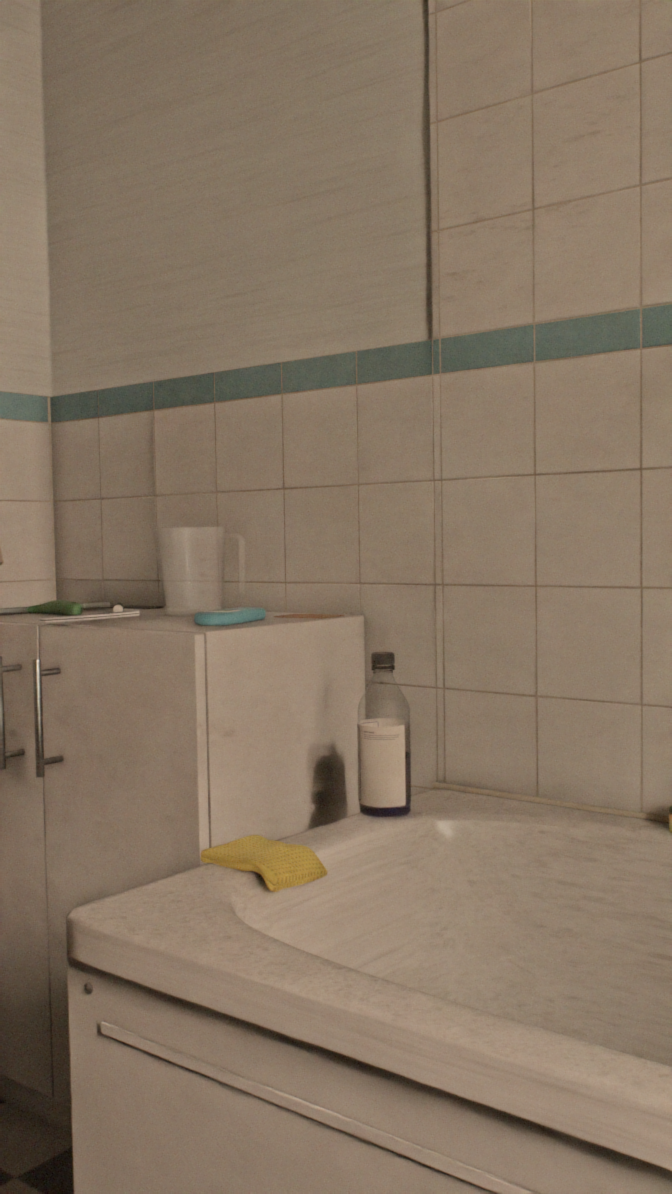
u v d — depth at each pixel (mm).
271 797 1553
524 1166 796
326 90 1719
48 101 2138
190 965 986
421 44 1608
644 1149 724
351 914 1354
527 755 1549
